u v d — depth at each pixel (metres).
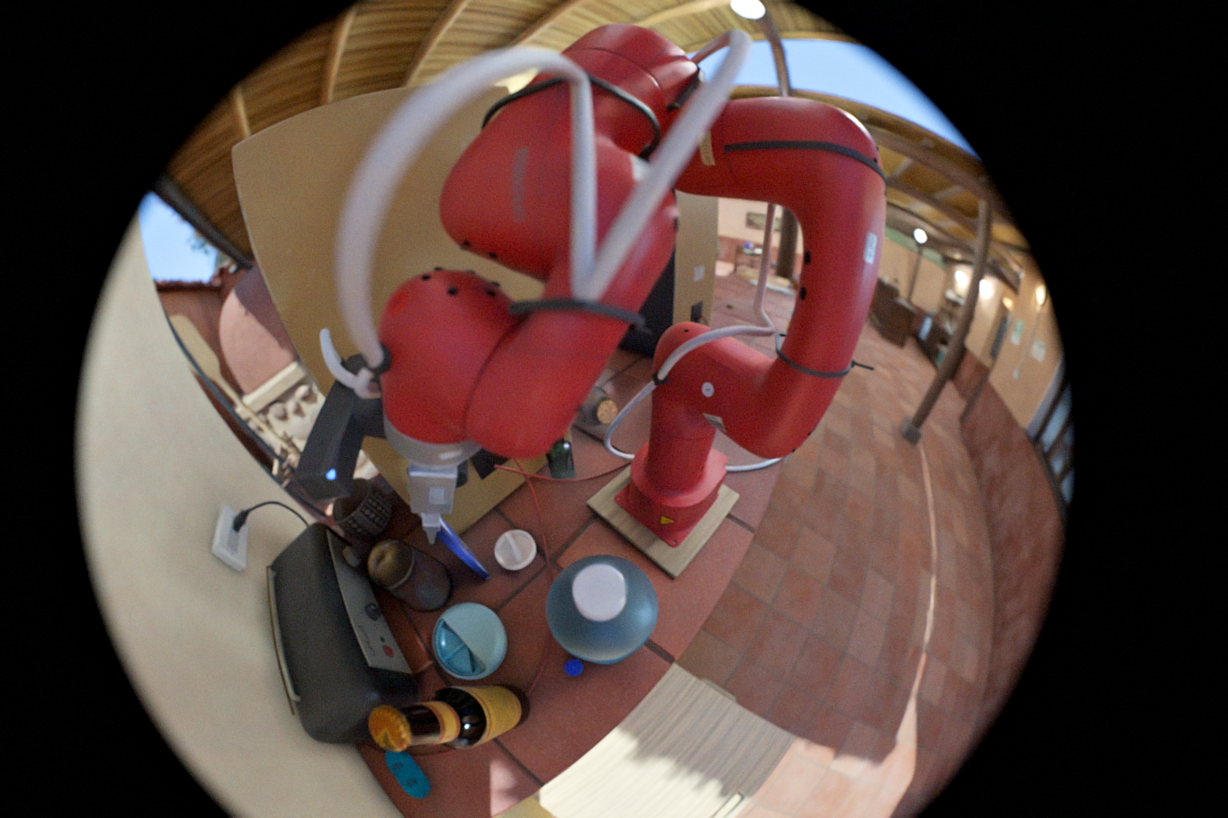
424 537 0.444
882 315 3.084
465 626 0.310
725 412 0.200
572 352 0.103
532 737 0.224
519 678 0.282
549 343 0.101
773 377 0.151
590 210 0.071
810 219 0.075
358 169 0.110
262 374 1.092
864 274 0.072
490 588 0.374
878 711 0.390
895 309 2.530
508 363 0.108
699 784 0.258
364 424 0.151
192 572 0.106
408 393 0.124
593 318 0.098
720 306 1.076
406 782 0.144
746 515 0.400
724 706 0.379
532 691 0.269
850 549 1.065
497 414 0.117
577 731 0.228
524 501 0.478
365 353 0.084
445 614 0.323
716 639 0.978
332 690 0.157
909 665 0.446
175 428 0.140
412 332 0.104
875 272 0.071
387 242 0.176
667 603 0.331
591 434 0.574
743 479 0.448
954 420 1.418
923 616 0.572
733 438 0.209
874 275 0.072
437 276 0.108
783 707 0.661
